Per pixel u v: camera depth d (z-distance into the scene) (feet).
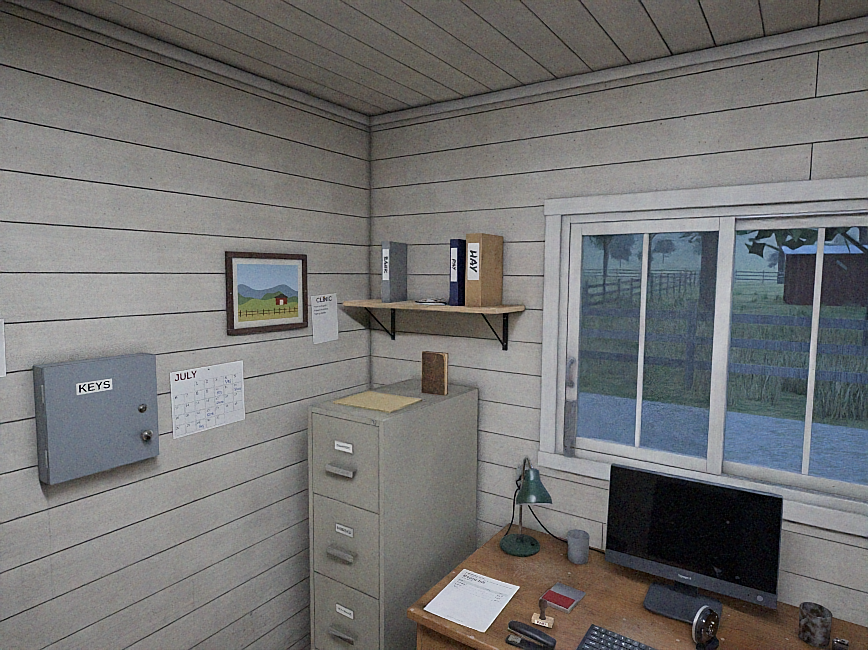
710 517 5.667
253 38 5.897
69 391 5.195
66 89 5.256
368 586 6.498
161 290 6.137
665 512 5.897
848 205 5.479
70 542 5.506
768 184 5.794
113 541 5.857
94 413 5.390
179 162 6.231
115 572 5.898
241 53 6.309
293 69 6.785
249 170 7.013
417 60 6.466
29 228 5.067
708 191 6.117
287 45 6.060
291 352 7.763
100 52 5.483
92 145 5.470
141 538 6.109
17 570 5.141
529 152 7.352
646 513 5.998
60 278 5.299
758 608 5.777
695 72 6.165
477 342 8.009
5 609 5.080
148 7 5.216
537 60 6.441
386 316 8.940
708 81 6.100
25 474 5.151
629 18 5.368
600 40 5.878
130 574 6.033
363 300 8.488
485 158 7.729
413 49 6.150
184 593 6.592
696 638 5.097
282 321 7.561
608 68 6.675
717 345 6.229
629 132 6.611
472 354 8.071
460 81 7.166
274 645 7.809
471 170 7.869
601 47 6.059
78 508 5.549
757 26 5.524
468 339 8.092
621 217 6.729
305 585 8.247
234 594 7.187
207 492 6.767
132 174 5.807
